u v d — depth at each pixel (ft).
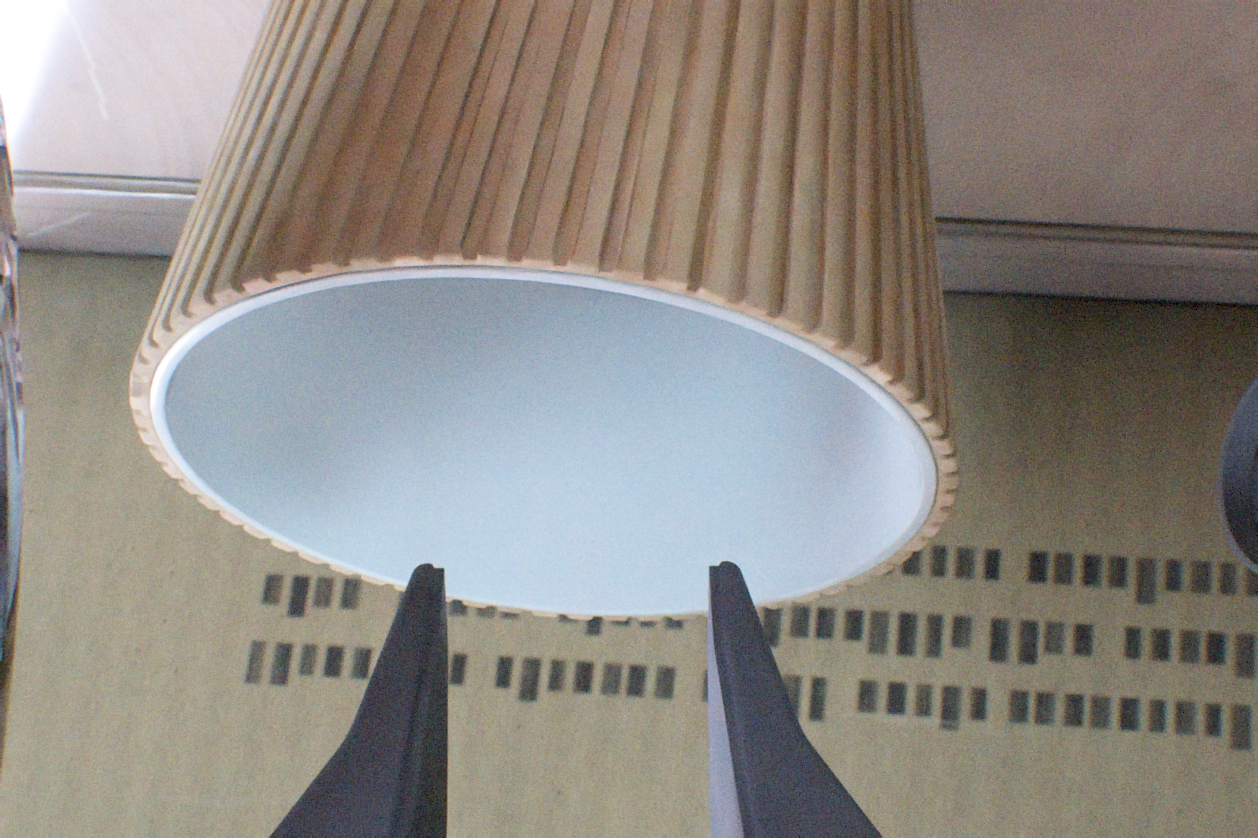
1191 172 1.612
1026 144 1.604
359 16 1.140
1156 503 1.680
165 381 1.160
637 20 1.109
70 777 1.668
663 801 1.627
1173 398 1.710
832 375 1.302
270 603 1.705
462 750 1.652
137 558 1.727
